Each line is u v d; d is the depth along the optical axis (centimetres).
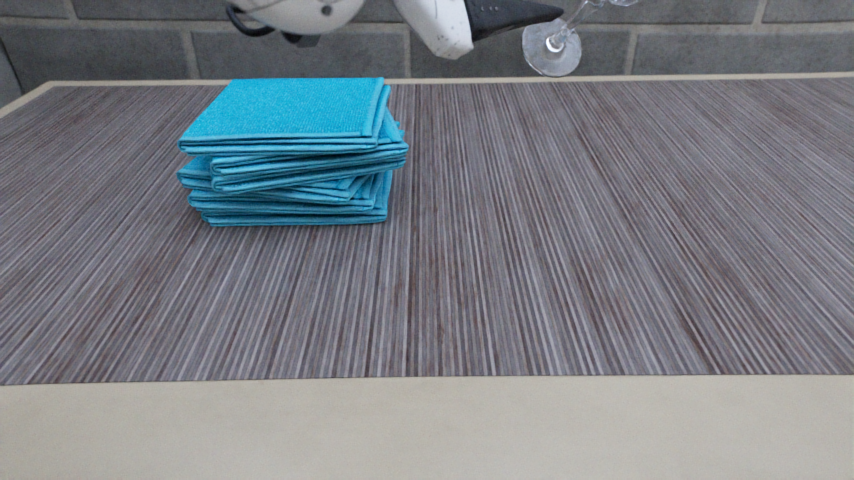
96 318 49.2
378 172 60.3
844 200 64.6
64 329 48.1
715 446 38.3
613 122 83.7
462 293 51.4
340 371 43.8
